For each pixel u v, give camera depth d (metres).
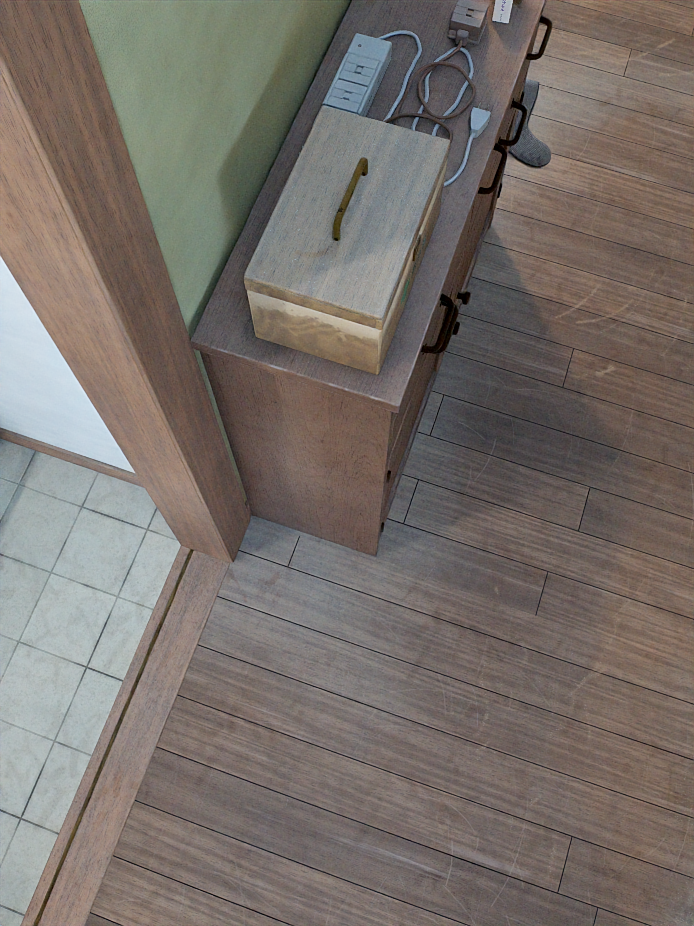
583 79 2.334
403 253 1.047
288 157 1.275
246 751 1.727
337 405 1.228
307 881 1.644
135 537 1.881
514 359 2.035
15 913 1.620
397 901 1.632
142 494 1.915
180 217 1.035
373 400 1.145
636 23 2.409
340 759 1.723
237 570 1.856
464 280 1.954
